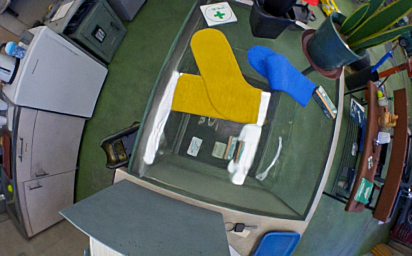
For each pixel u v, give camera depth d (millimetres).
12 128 415
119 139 1112
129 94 1237
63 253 596
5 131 407
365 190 742
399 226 846
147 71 1246
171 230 198
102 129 1223
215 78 319
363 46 189
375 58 1277
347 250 1138
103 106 1232
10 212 388
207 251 171
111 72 1248
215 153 781
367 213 1167
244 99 311
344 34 235
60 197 918
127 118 1227
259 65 320
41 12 475
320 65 313
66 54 675
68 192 1036
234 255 277
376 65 788
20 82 391
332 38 221
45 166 739
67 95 823
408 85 1274
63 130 903
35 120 603
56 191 867
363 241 1136
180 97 319
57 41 533
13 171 414
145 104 1232
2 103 369
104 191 225
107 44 1095
